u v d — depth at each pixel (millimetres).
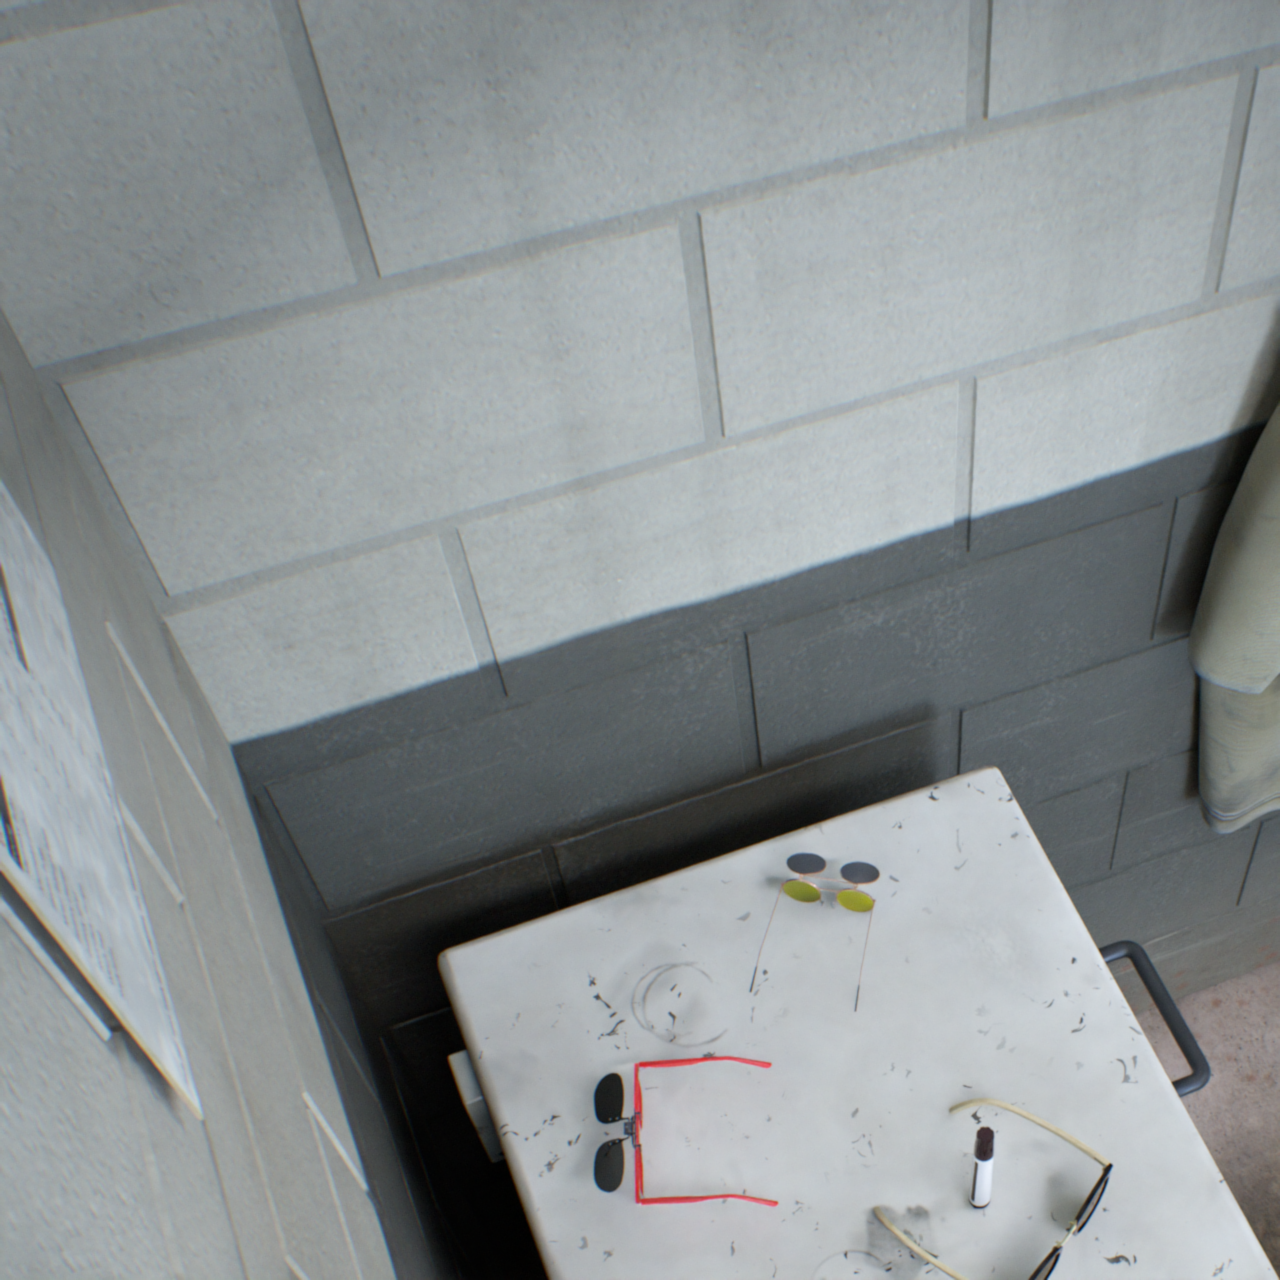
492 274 1143
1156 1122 1485
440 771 1507
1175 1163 1468
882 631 1588
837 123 1153
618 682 1505
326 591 1300
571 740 1541
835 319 1282
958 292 1307
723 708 1588
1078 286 1348
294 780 1446
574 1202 1441
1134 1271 1423
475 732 1485
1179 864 2174
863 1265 1421
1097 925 2219
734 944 1556
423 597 1342
